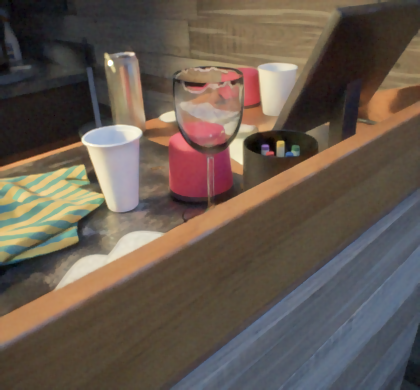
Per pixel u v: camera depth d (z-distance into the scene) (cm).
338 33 44.9
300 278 42.5
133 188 50.8
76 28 187.6
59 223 46.3
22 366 20.7
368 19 47.3
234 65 125.6
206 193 52.3
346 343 55.7
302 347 45.3
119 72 69.1
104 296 23.1
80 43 190.1
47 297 22.6
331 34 44.5
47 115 182.2
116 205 51.2
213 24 125.8
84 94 191.2
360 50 52.5
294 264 37.6
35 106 177.3
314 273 45.0
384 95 74.1
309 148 45.5
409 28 58.6
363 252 48.9
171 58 146.1
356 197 42.4
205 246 27.9
